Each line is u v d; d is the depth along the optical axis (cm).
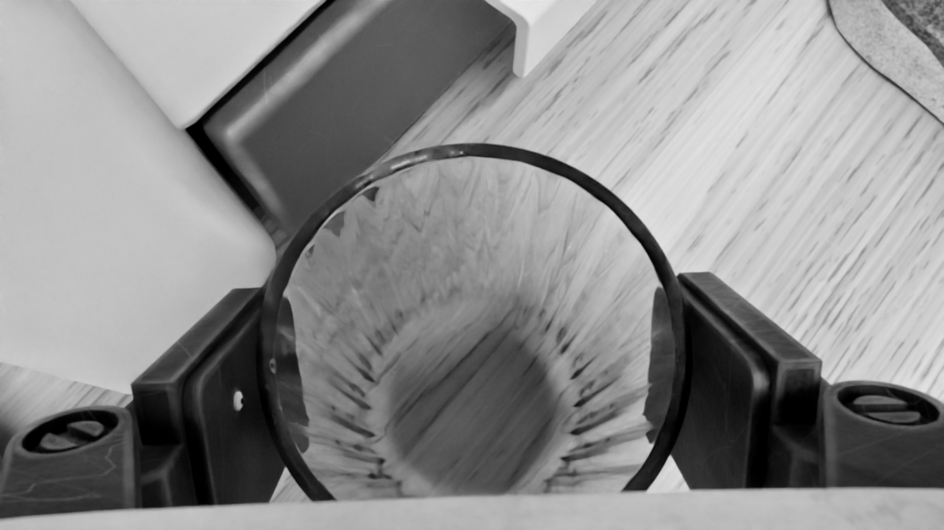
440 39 18.3
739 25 23.5
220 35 12.2
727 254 21.0
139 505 6.5
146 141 12.0
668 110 22.5
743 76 22.9
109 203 12.1
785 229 21.2
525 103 22.7
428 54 18.3
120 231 12.8
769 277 20.7
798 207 21.4
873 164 21.8
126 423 7.5
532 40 16.2
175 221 14.0
